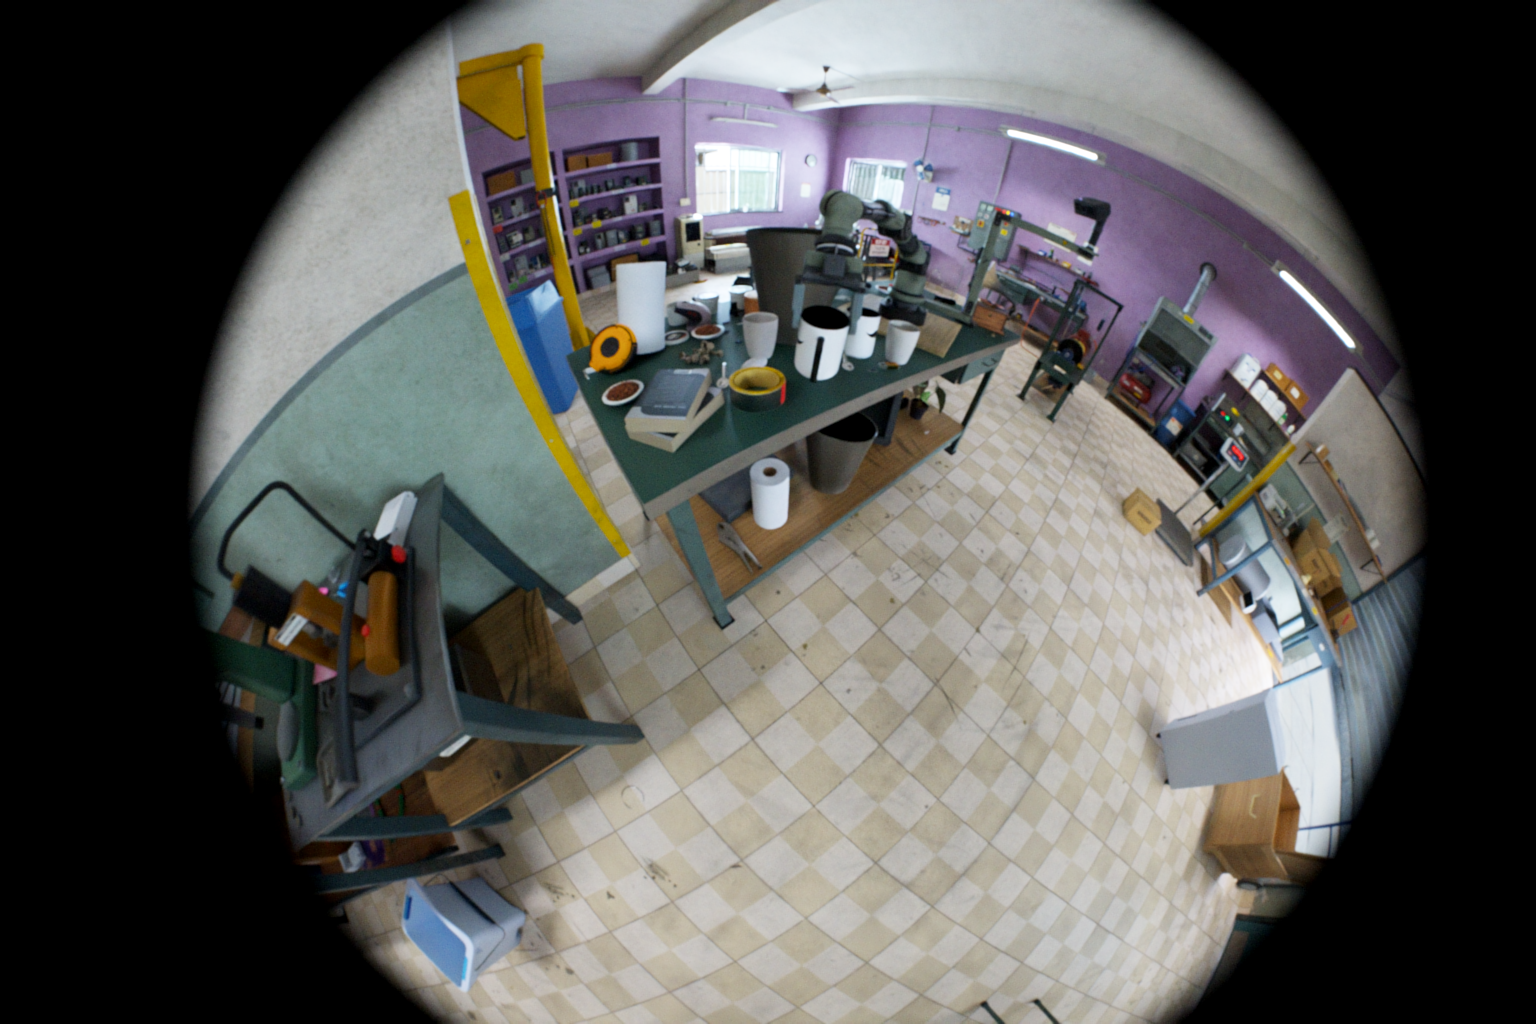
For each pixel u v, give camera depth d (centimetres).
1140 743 83.9
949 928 49.6
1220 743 47.6
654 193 313.6
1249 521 112.5
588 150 203.1
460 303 30.7
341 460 22.1
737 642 111.0
